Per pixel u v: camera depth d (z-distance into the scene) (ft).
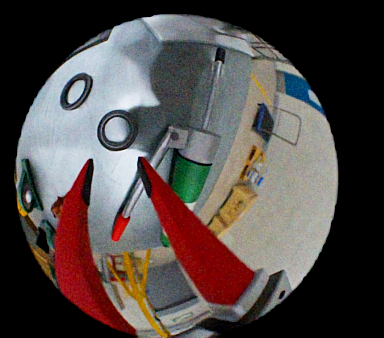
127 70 0.224
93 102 0.247
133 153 0.463
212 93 0.332
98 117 0.298
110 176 0.470
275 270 2.947
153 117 0.406
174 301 8.432
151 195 0.181
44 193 0.249
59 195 0.341
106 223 0.629
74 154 0.316
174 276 13.464
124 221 0.558
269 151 5.846
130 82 0.269
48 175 0.247
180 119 0.459
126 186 0.544
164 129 0.459
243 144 5.079
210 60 0.278
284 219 4.257
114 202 0.565
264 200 6.303
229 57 0.259
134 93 0.309
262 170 5.114
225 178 6.080
